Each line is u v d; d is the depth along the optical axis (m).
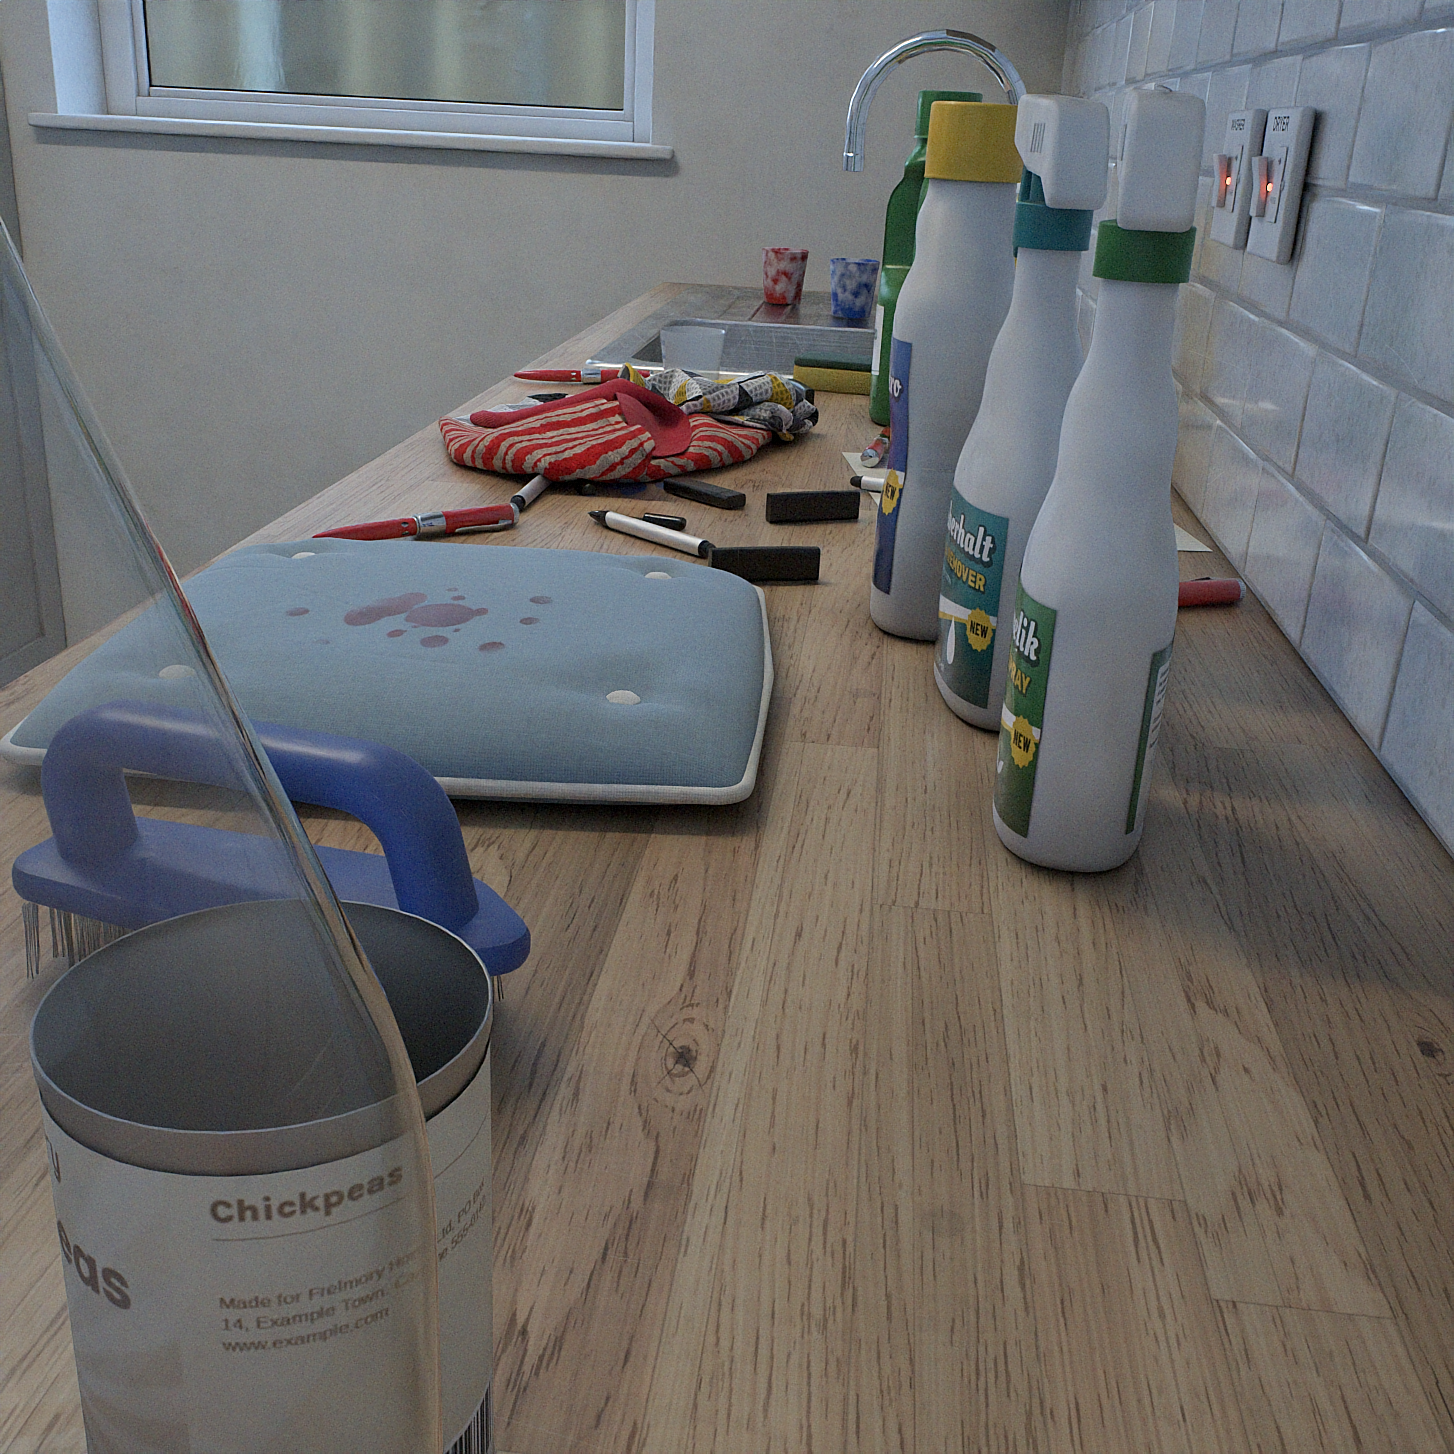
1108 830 0.565
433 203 2.600
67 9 2.613
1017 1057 0.460
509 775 0.594
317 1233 0.241
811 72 2.466
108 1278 0.246
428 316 2.669
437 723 0.603
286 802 0.602
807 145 2.506
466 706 0.612
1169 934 0.536
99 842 0.471
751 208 2.550
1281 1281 0.374
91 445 2.817
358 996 0.304
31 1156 0.396
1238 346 1.043
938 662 0.748
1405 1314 0.366
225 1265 0.239
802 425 1.337
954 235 0.773
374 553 0.798
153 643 0.663
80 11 2.654
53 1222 0.373
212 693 0.612
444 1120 0.252
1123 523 0.536
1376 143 0.772
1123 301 0.537
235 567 0.770
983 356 0.772
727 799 0.596
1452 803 0.603
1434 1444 0.329
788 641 0.821
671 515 1.070
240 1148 0.231
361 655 0.647
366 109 2.720
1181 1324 0.359
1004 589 0.680
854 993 0.490
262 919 0.298
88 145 2.626
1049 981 0.502
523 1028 0.462
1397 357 0.713
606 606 0.728
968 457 0.709
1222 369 1.085
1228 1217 0.396
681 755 0.601
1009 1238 0.384
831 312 2.330
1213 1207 0.399
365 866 0.476
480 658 0.650
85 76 2.688
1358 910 0.560
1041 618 0.549
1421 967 0.523
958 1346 0.349
